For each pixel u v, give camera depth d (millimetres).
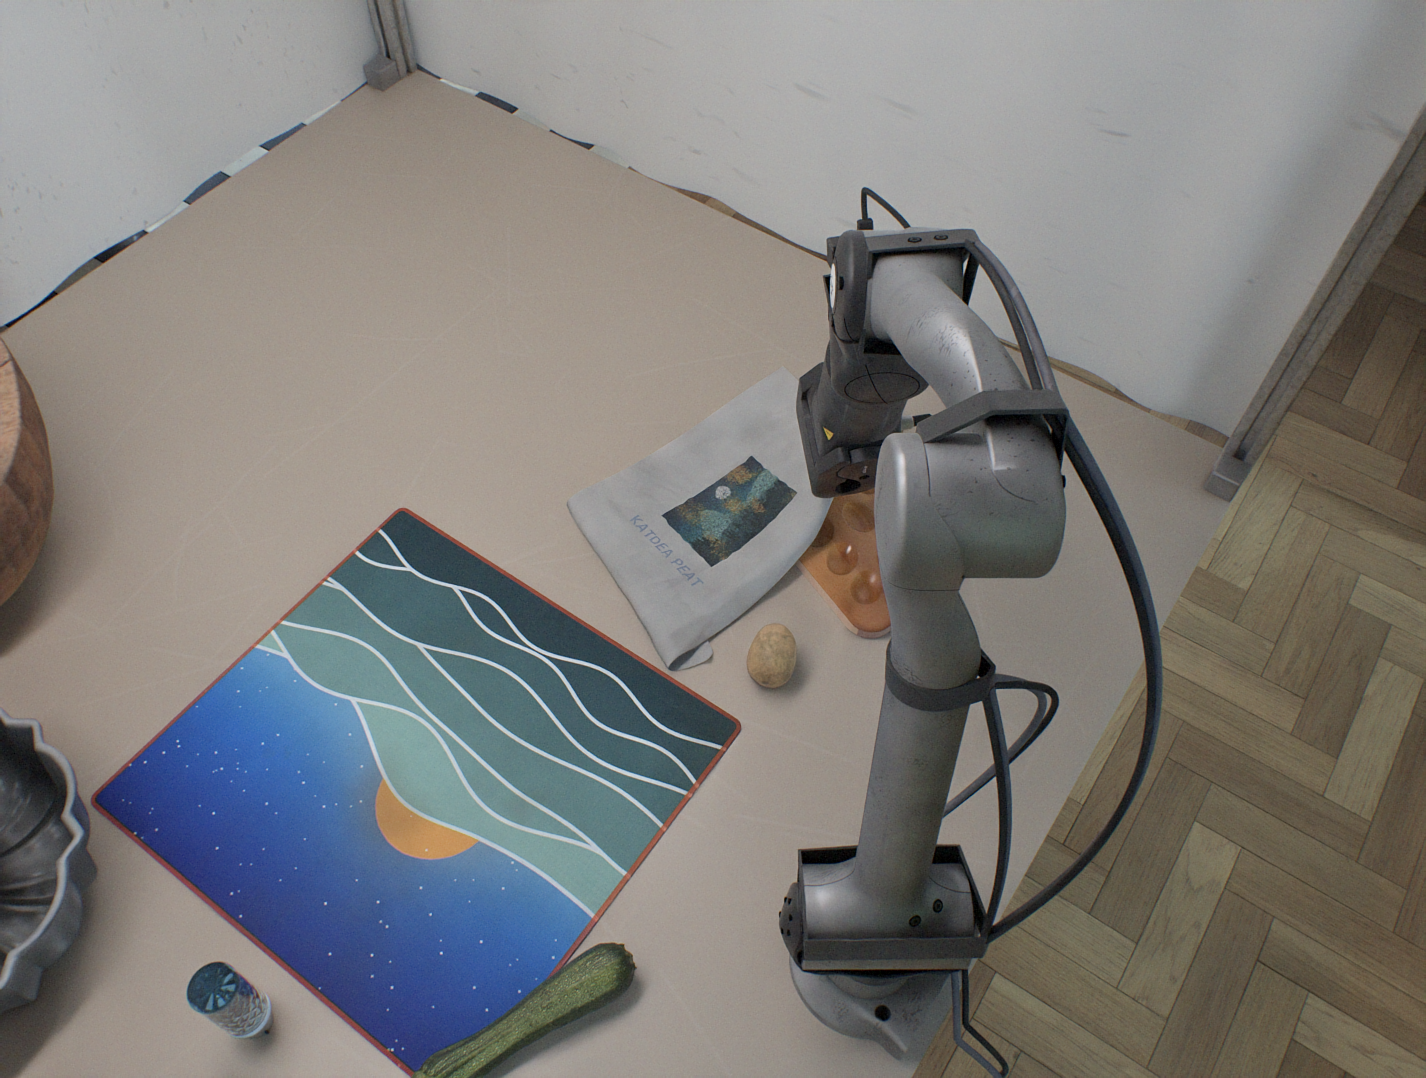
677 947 851
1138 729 1758
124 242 2357
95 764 929
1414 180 824
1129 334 1117
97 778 922
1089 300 1117
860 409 813
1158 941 1578
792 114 1167
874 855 687
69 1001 826
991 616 1014
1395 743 1748
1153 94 939
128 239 2362
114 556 1042
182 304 1224
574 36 1274
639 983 836
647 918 863
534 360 1183
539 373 1172
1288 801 1694
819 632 1003
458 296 1234
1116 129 976
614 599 1021
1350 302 914
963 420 505
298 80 1367
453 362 1180
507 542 1054
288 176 1344
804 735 948
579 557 1046
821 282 1251
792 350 1193
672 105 1253
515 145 1380
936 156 1106
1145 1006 1531
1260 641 1847
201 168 1326
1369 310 2274
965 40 1005
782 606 1018
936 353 546
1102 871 1633
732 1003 829
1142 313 1090
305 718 951
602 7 1229
